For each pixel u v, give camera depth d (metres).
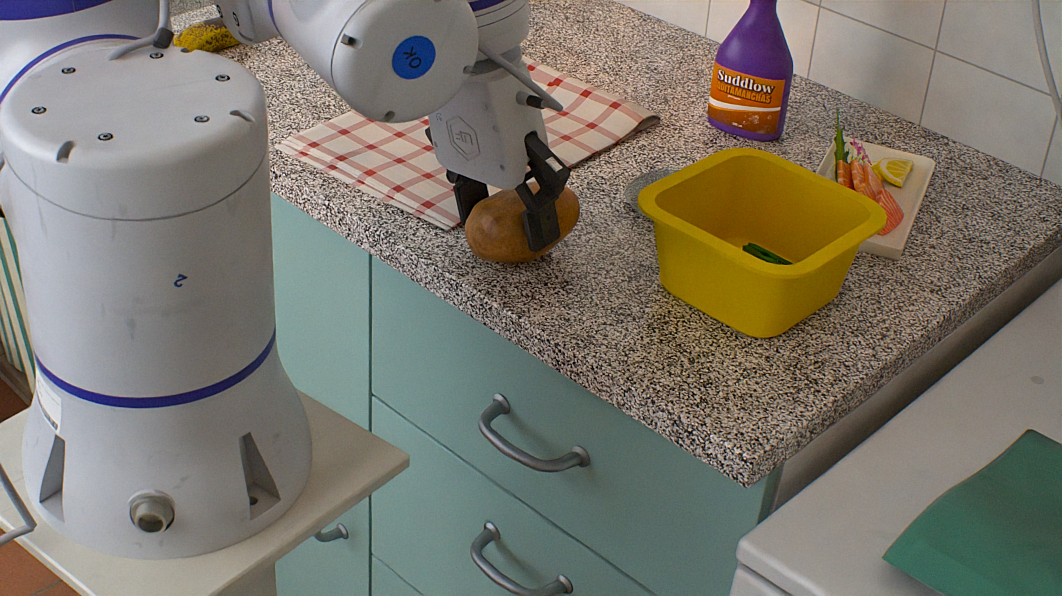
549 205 1.125
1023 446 1.048
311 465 0.943
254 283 0.826
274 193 1.396
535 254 1.164
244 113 0.781
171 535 0.849
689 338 1.102
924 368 1.155
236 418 0.853
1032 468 1.022
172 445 0.835
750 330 1.096
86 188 0.739
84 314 0.786
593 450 1.154
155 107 0.781
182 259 0.773
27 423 0.899
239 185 0.780
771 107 1.383
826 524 0.972
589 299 1.146
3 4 0.859
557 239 1.166
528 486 1.242
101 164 0.731
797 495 1.001
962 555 0.895
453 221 1.237
